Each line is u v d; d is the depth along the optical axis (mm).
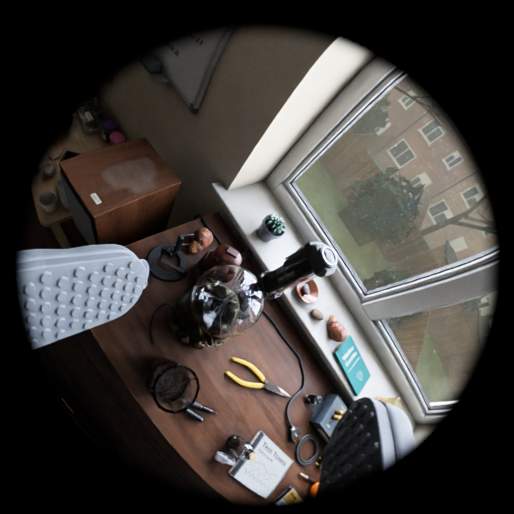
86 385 939
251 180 702
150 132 827
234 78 466
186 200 857
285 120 481
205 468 412
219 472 421
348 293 735
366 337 757
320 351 634
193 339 490
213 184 643
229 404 496
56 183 736
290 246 719
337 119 518
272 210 738
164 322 491
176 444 406
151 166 565
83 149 866
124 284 65
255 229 665
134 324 456
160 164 582
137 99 790
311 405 608
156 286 511
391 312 651
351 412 51
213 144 614
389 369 745
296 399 591
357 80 442
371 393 672
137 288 71
